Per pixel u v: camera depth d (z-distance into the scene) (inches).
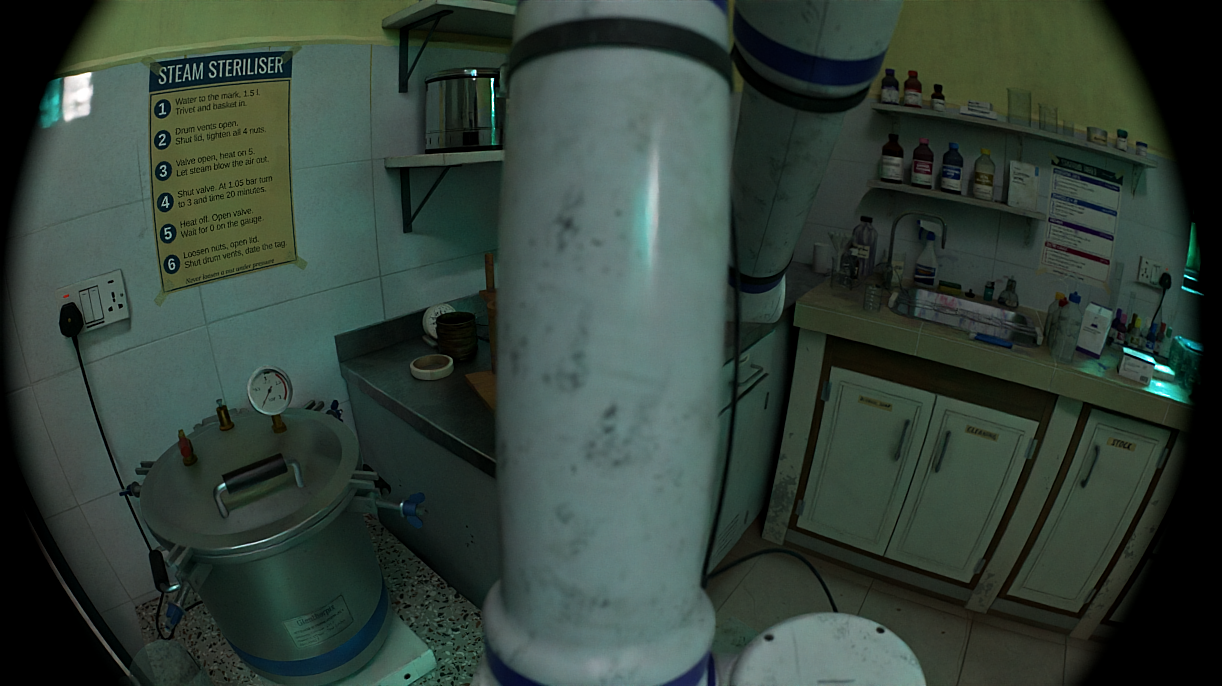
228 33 27.13
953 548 50.10
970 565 48.72
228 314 32.82
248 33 28.39
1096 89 40.54
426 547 40.66
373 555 27.70
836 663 12.04
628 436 9.84
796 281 66.45
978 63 51.53
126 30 20.54
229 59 27.61
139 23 21.16
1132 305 43.93
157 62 23.20
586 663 10.16
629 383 9.73
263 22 28.97
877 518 56.49
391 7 36.91
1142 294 42.48
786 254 24.06
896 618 51.10
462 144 38.11
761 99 15.92
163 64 23.63
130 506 25.81
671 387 9.98
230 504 19.29
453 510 34.87
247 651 20.71
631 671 10.06
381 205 41.58
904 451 52.74
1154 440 31.01
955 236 60.86
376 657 26.55
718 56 9.87
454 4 33.05
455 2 33.05
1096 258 46.83
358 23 35.18
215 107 28.01
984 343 43.24
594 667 10.08
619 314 9.59
